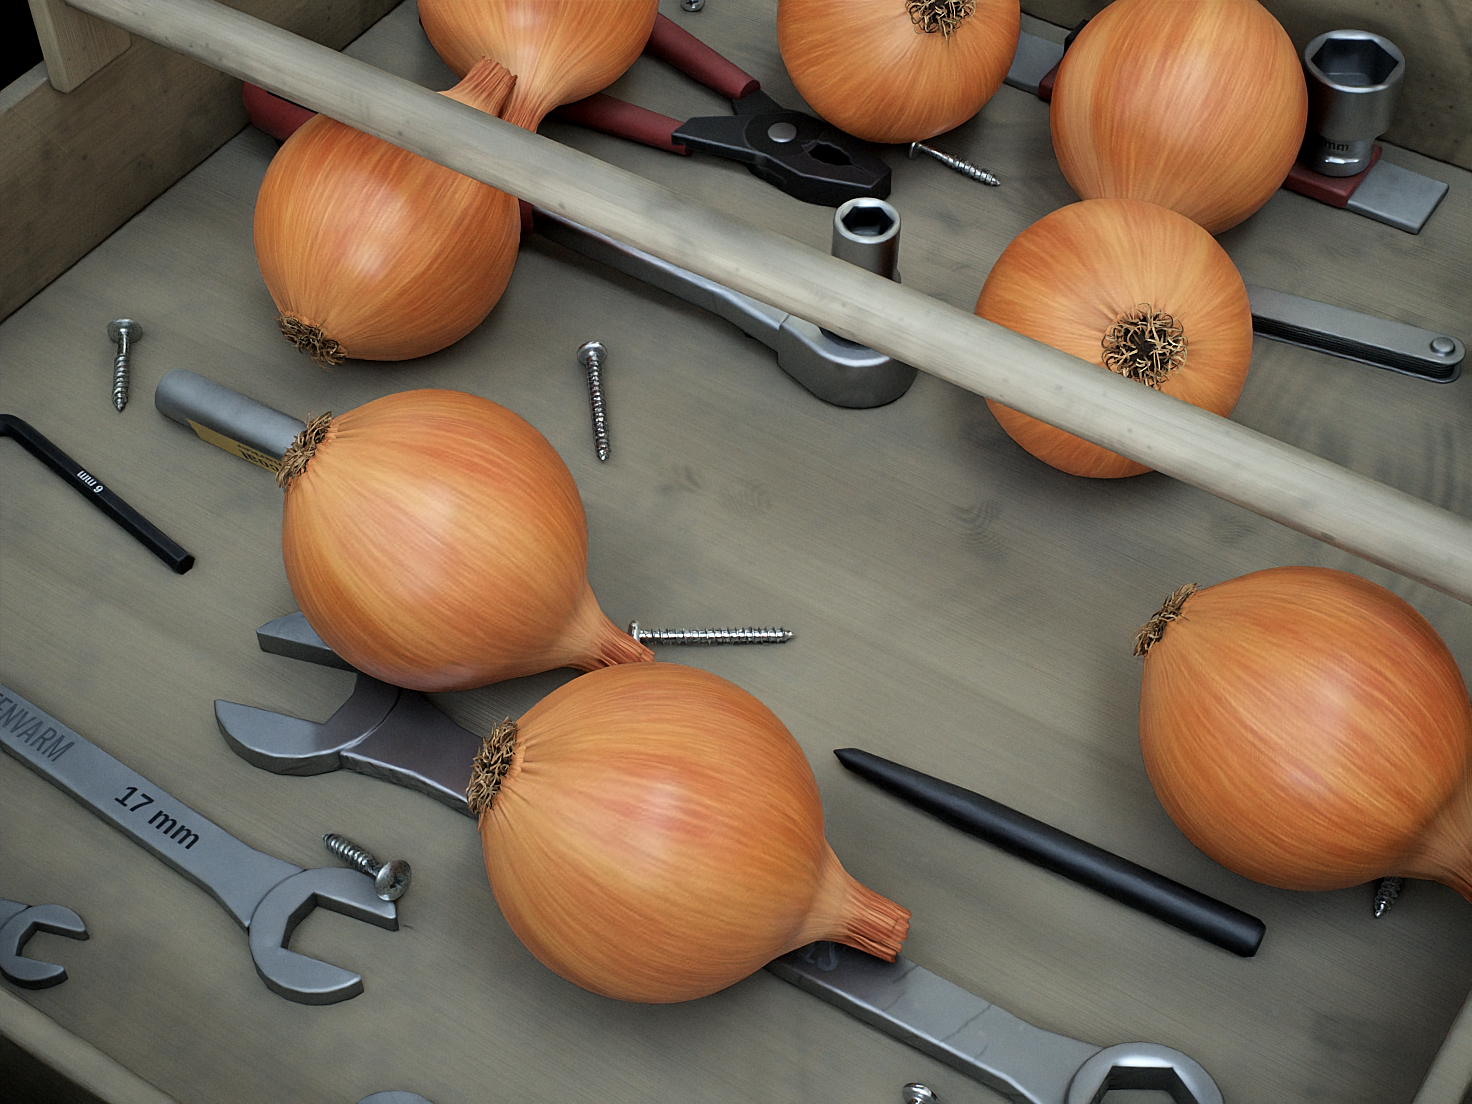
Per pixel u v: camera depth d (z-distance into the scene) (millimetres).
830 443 728
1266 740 566
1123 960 605
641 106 840
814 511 710
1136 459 590
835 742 653
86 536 710
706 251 632
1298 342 752
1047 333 664
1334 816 567
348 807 642
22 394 750
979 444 727
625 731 547
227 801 644
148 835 629
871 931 586
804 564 696
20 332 769
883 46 761
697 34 867
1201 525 703
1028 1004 597
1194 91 727
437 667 623
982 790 641
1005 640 676
